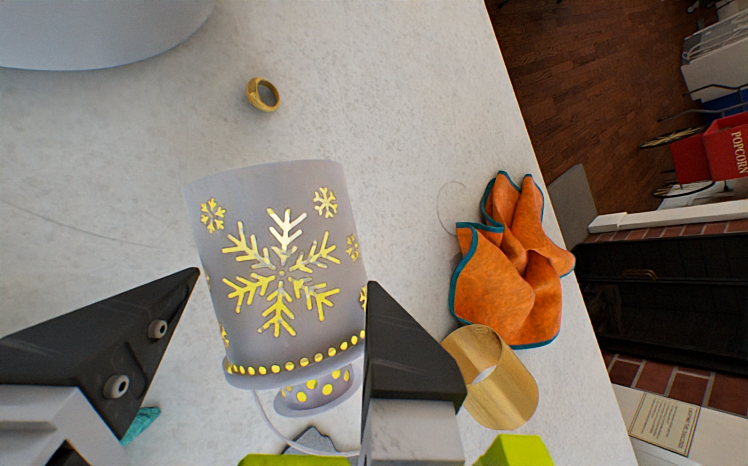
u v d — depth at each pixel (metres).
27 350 0.077
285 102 0.226
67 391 0.073
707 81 3.639
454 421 0.079
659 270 1.310
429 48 0.313
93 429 0.080
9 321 0.145
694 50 3.649
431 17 0.318
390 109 0.280
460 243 0.309
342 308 0.123
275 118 0.222
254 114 0.214
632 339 1.033
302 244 0.114
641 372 0.940
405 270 0.276
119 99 0.174
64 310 0.156
